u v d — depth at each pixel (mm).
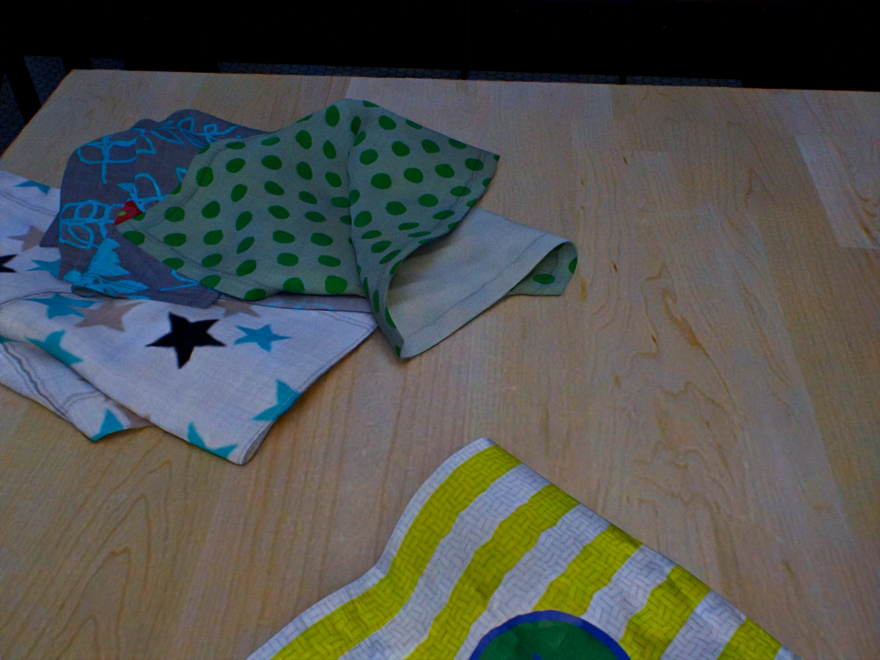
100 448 370
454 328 418
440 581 306
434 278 435
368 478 357
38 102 905
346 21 2248
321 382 397
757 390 391
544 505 318
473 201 467
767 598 317
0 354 392
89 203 475
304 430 376
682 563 327
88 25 2321
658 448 367
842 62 1768
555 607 287
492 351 410
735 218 485
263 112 575
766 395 389
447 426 377
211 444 359
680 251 464
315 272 428
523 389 393
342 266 440
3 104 2098
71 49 984
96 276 424
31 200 495
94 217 469
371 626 302
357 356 409
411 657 299
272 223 452
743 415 380
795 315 427
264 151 488
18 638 308
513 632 286
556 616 285
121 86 603
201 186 482
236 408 366
